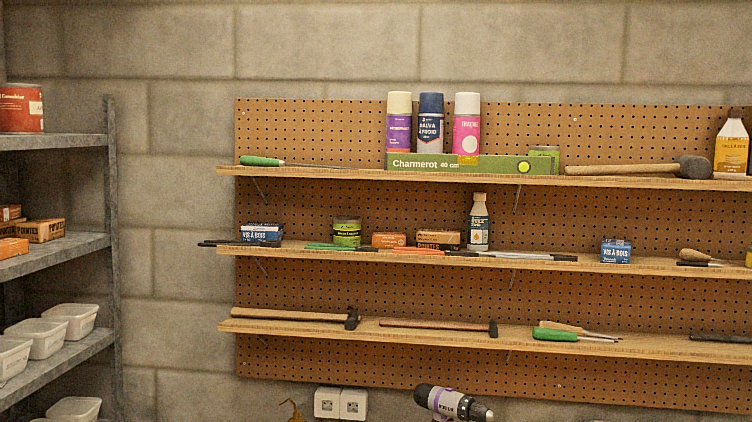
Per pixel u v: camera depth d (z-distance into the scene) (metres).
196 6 1.737
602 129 1.591
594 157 1.602
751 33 1.560
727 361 1.460
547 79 1.637
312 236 1.723
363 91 1.702
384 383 1.746
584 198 1.617
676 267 1.450
